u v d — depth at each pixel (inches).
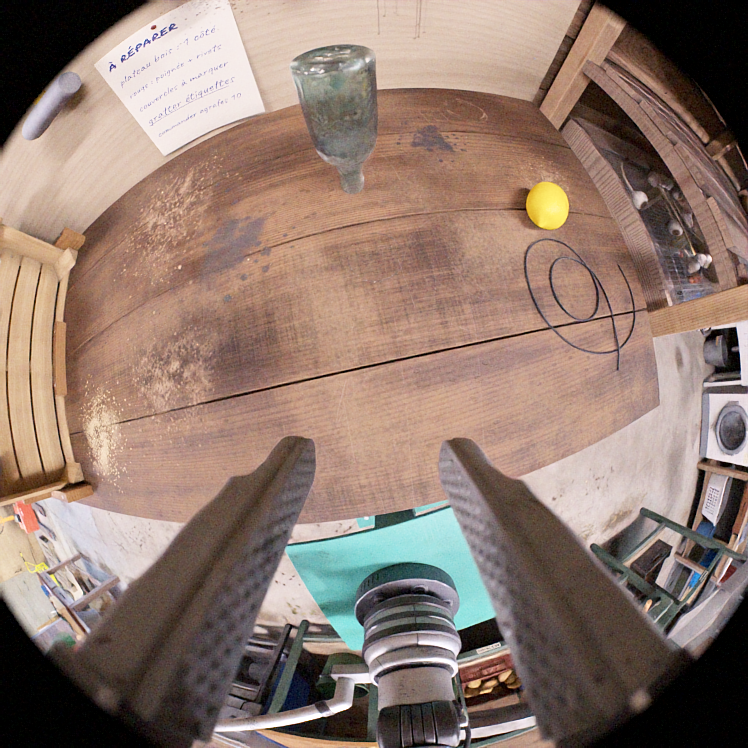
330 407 10.48
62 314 11.28
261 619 44.15
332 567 14.90
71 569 34.34
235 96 8.62
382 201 10.68
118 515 46.20
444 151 10.69
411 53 7.73
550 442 10.15
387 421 10.40
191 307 10.80
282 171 10.91
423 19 4.66
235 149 11.10
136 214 11.26
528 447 10.18
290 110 11.10
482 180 10.58
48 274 9.75
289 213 10.80
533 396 10.24
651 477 41.95
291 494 2.52
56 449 10.18
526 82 8.76
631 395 10.01
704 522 30.37
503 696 20.19
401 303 10.50
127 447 10.78
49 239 8.64
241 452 10.54
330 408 10.48
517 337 10.33
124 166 9.11
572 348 10.23
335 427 10.46
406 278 10.52
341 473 10.40
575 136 12.04
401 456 10.35
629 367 10.06
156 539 45.60
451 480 3.14
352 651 36.52
